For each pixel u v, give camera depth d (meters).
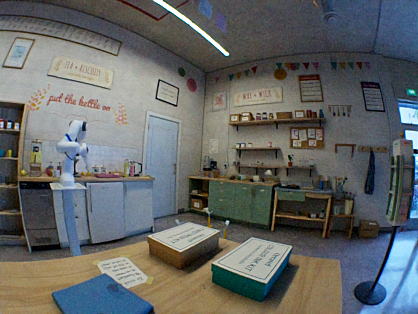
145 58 2.914
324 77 2.738
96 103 2.254
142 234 2.467
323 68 2.729
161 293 0.304
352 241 1.930
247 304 0.280
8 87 0.890
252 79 3.728
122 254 0.447
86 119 2.146
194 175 4.327
